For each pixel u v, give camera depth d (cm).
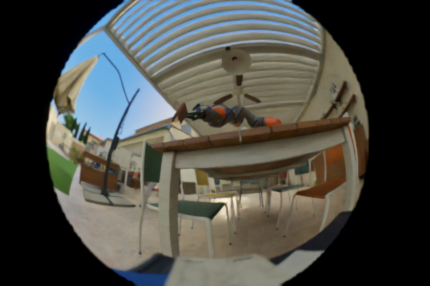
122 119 166.2
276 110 259.7
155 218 101.3
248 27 78.7
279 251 24.5
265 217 103.0
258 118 93.3
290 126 23.2
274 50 106.1
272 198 222.2
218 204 61.0
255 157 29.2
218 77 181.5
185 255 37.1
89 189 73.2
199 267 6.2
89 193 60.6
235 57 92.4
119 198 120.6
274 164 75.1
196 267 6.2
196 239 64.2
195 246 51.5
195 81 194.2
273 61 126.9
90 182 95.0
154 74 164.8
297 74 135.0
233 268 5.5
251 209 160.8
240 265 6.0
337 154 30.2
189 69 173.3
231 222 108.4
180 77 184.0
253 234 64.4
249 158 29.8
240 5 40.5
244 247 45.1
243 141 30.6
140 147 582.0
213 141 30.8
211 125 73.7
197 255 38.7
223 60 87.7
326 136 19.9
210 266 6.5
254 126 97.2
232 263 6.9
